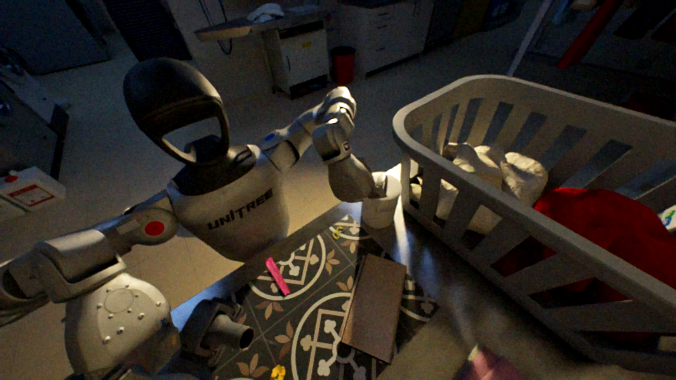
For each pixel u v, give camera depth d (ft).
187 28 7.378
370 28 9.265
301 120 1.650
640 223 1.269
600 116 1.518
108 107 10.149
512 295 1.465
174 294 4.477
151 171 7.036
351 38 10.200
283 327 1.450
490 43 13.342
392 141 7.464
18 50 12.416
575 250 0.864
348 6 9.468
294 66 8.820
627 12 8.504
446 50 12.936
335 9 9.963
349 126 1.362
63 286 0.746
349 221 1.970
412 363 1.306
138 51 7.381
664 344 1.312
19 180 5.719
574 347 1.287
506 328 1.398
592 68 9.788
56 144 7.875
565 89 9.213
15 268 0.784
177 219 1.352
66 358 3.857
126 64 13.998
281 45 8.073
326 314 1.488
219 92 9.055
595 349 1.172
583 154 1.650
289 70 8.790
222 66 8.596
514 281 1.367
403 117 1.528
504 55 11.985
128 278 0.889
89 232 0.842
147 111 0.866
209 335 1.212
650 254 1.138
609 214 1.328
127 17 6.750
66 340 0.736
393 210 1.774
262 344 1.395
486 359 1.259
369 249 1.783
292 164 1.679
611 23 8.898
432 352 1.335
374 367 1.294
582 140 1.627
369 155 7.041
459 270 1.649
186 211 1.293
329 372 1.289
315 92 10.171
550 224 0.928
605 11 5.296
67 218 5.927
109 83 12.047
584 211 1.334
